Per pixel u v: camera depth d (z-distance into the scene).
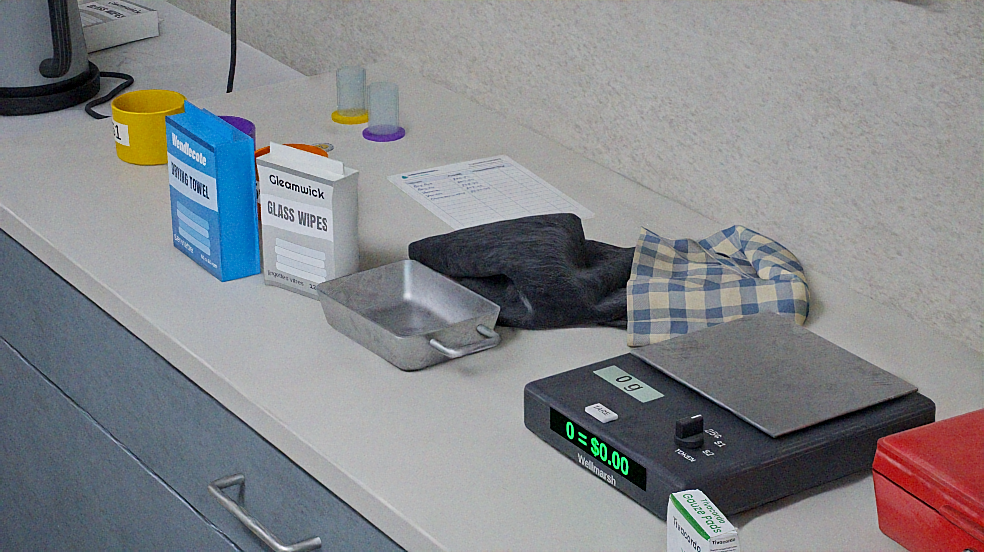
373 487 1.898
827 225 2.271
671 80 2.432
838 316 2.196
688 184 2.448
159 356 2.236
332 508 1.989
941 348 2.129
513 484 1.901
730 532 1.614
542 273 2.180
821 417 1.875
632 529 1.831
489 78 2.731
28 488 2.645
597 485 1.898
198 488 2.227
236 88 2.974
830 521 1.840
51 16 2.812
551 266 2.186
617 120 2.531
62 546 2.592
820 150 2.255
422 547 1.837
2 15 2.857
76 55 2.918
